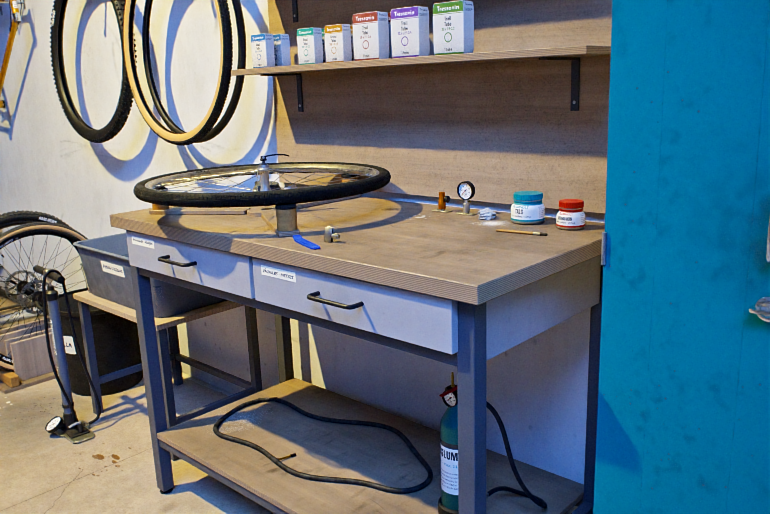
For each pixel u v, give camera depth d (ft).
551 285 4.930
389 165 7.036
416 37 5.883
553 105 5.715
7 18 12.635
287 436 7.135
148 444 8.582
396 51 6.044
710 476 3.783
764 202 3.345
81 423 8.820
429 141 6.640
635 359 3.950
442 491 5.658
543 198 5.942
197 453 6.859
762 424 3.547
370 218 6.147
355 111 7.206
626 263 3.877
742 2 3.242
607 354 4.061
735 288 3.512
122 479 7.814
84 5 10.654
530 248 4.840
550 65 5.664
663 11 3.487
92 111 11.115
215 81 8.797
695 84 3.453
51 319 8.616
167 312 7.970
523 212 5.599
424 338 4.417
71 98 10.794
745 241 3.437
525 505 5.819
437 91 6.466
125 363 10.070
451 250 4.867
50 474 7.963
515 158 6.050
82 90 11.209
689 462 3.849
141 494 7.508
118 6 9.234
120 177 10.907
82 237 10.946
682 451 3.864
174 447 7.092
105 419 9.285
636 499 4.112
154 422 7.284
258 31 8.068
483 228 5.554
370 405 8.009
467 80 6.224
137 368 9.787
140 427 9.029
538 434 6.516
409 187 6.916
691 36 3.422
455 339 4.293
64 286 8.544
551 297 4.953
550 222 5.690
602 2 5.279
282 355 8.452
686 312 3.703
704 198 3.530
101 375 9.916
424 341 4.422
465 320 4.245
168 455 7.444
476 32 6.067
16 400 9.960
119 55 10.237
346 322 4.882
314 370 8.573
